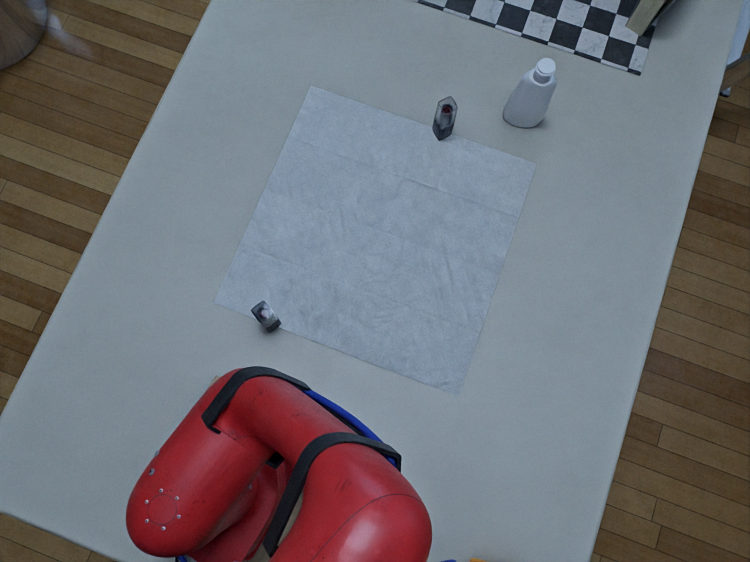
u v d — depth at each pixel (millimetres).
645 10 883
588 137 890
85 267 842
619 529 1466
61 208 1645
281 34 927
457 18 934
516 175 875
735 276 1611
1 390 1534
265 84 907
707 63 919
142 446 788
